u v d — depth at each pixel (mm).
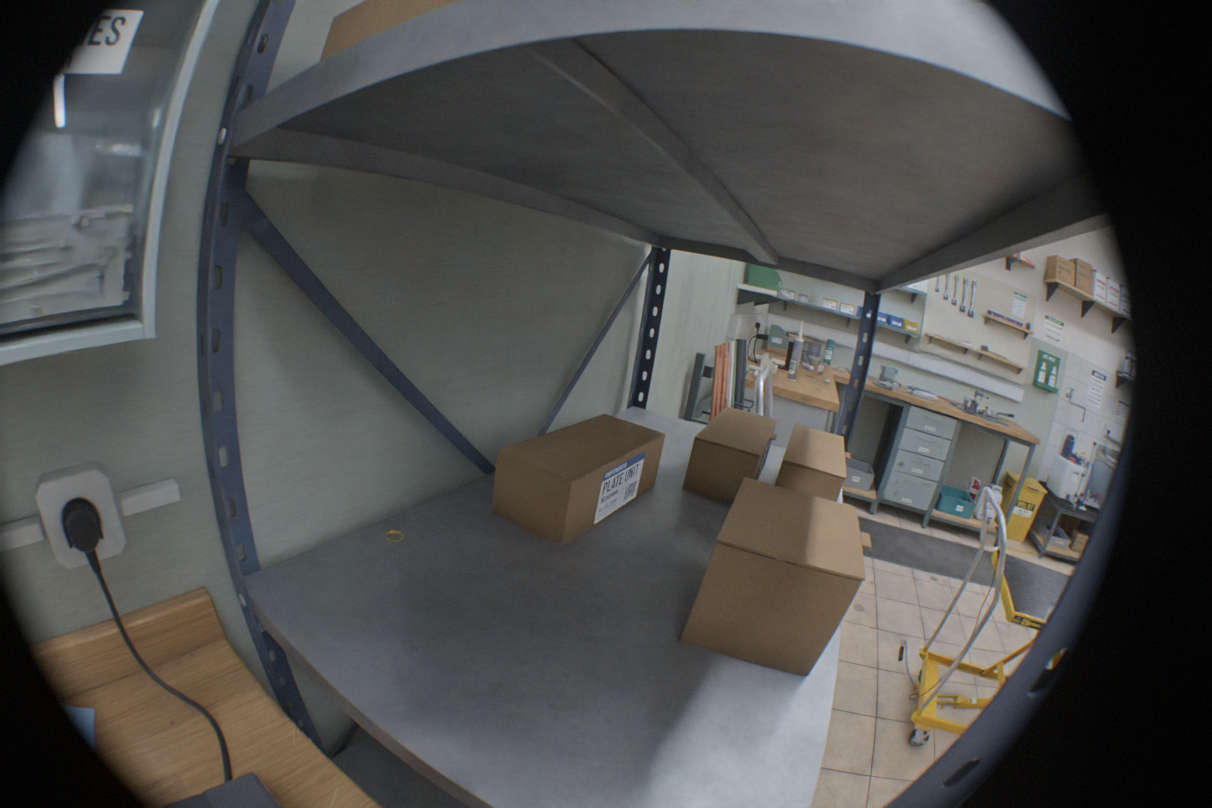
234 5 213
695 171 314
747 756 239
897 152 173
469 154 417
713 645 361
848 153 206
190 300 293
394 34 144
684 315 1422
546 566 481
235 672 301
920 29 58
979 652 1183
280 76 289
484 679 314
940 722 792
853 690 1202
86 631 198
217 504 318
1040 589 724
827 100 151
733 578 345
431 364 570
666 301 1246
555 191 611
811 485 609
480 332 635
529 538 531
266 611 322
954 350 2625
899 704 1062
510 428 753
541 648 358
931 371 2763
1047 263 1926
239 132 231
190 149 247
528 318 722
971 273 2433
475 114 281
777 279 2108
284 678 408
